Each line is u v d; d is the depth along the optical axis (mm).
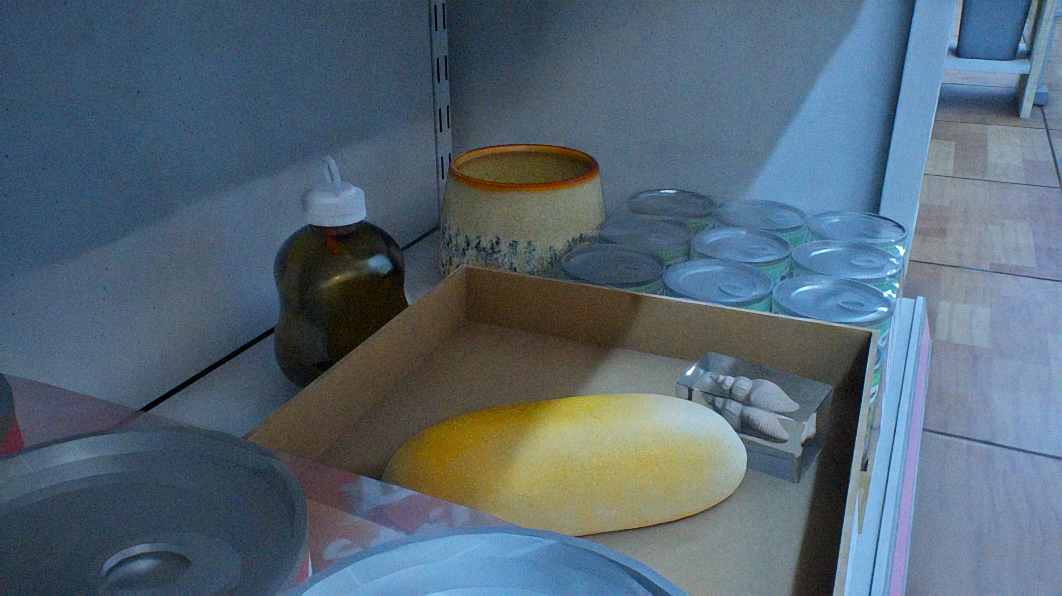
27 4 496
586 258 643
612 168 926
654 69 869
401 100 850
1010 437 842
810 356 457
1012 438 840
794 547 347
